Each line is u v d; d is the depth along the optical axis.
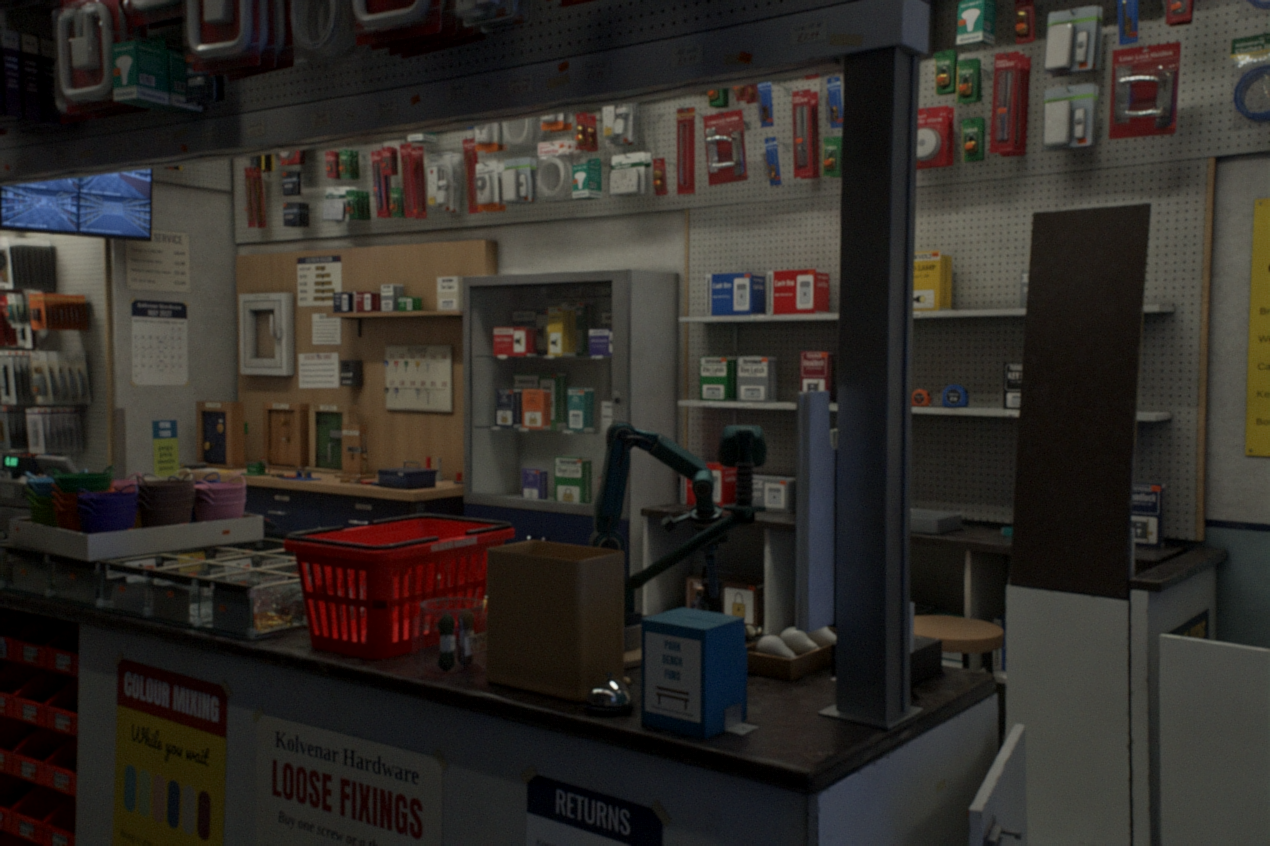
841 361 2.120
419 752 2.405
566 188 5.099
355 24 2.631
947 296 4.197
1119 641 3.309
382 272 5.910
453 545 2.621
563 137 5.287
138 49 3.004
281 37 2.707
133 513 3.130
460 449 5.637
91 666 3.086
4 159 3.733
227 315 6.669
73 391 6.240
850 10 2.083
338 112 2.864
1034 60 4.087
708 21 2.251
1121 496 3.321
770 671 2.389
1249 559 3.778
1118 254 3.383
